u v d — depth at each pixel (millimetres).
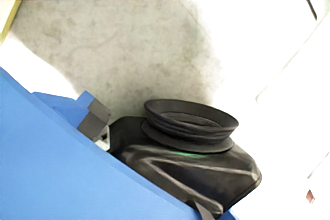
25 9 86
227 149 96
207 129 86
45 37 95
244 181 92
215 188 90
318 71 62
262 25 123
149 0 102
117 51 109
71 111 73
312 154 197
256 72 136
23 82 101
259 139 162
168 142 91
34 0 86
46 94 65
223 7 113
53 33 96
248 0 114
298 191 220
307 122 70
